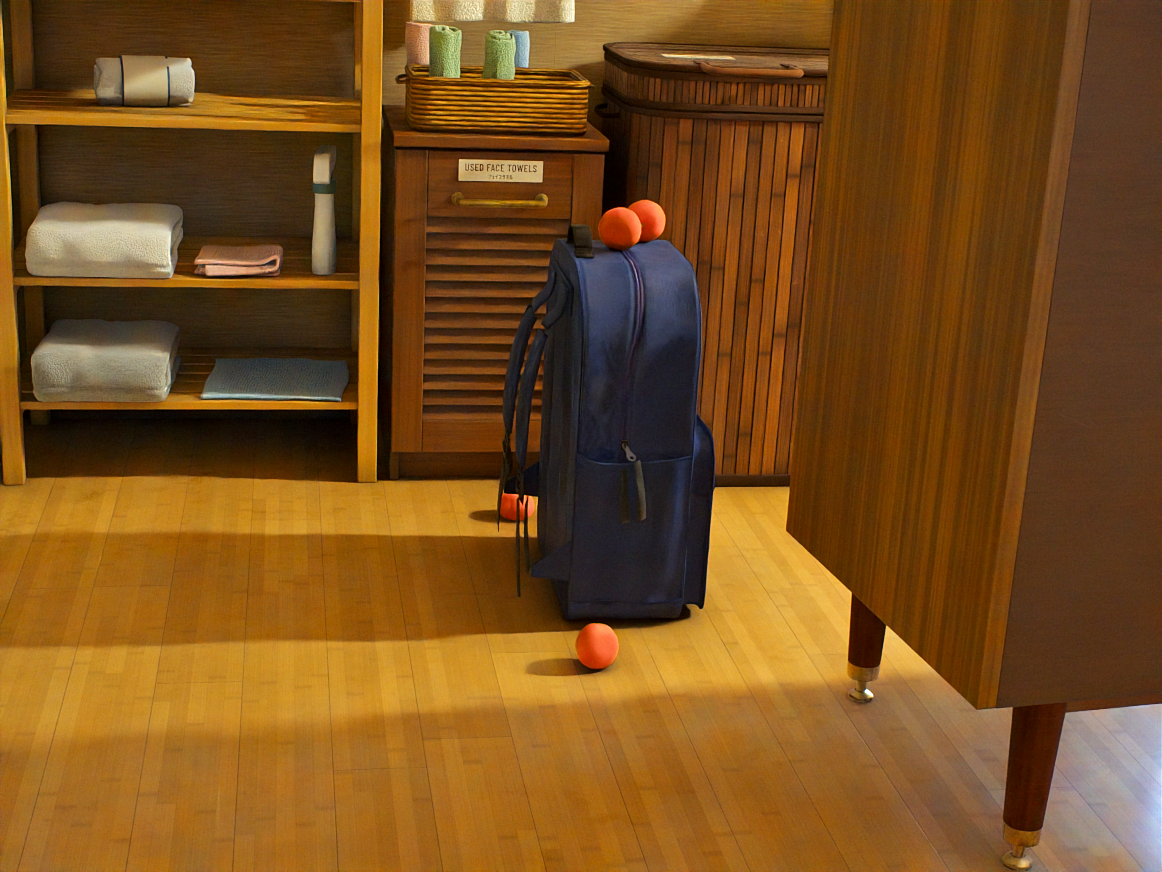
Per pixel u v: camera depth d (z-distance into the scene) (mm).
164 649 2008
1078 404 1451
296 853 1609
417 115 2444
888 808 1742
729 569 2329
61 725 1822
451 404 2566
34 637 2021
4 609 2092
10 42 2621
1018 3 1407
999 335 1457
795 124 2488
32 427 2754
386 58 2716
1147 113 1384
